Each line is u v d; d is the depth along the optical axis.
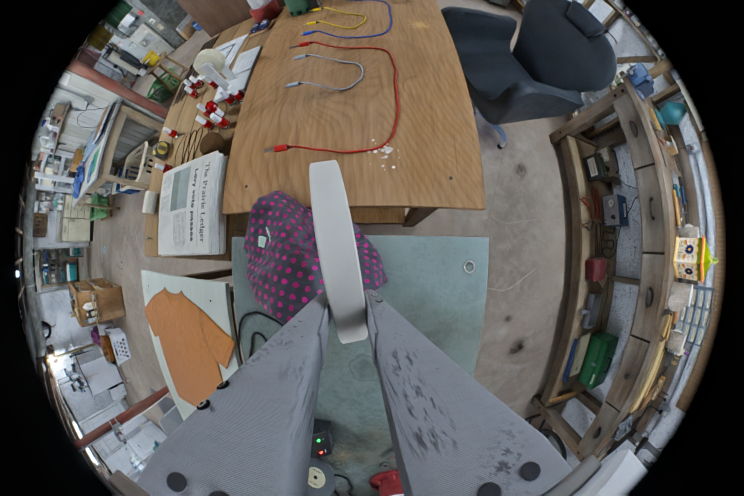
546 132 1.109
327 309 0.108
